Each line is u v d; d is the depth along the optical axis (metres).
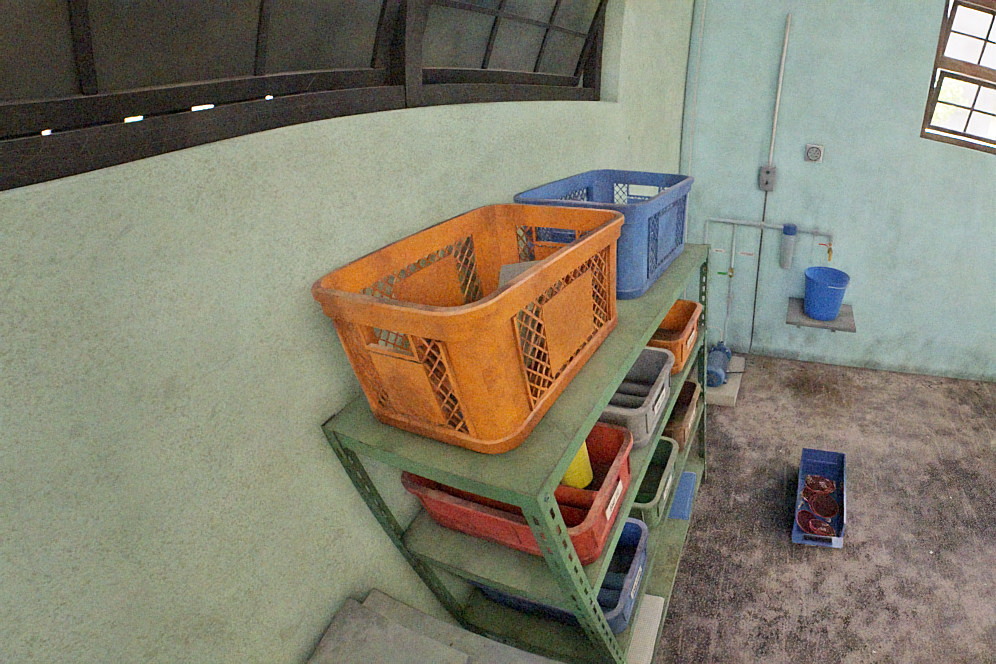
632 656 1.055
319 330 0.439
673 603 1.376
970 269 2.734
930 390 2.944
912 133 2.335
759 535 1.727
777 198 2.519
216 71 1.189
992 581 1.627
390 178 0.548
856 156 2.403
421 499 0.612
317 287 0.367
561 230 1.090
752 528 1.754
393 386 0.445
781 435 2.328
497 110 0.806
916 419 2.627
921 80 2.189
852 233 2.625
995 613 1.485
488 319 0.426
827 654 1.294
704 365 1.626
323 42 1.864
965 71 2.225
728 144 2.361
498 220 0.787
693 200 2.515
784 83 2.202
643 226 0.935
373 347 0.409
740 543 1.674
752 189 2.491
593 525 0.647
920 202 2.530
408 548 0.583
